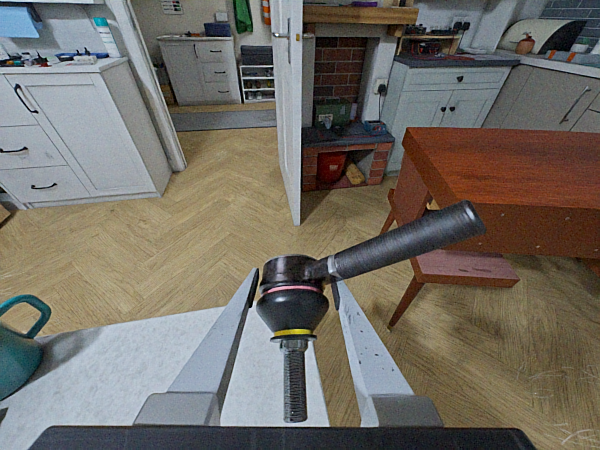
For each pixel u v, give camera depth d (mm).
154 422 77
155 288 1227
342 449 62
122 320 1099
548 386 933
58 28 1397
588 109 1300
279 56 1342
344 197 1861
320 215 1691
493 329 1098
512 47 1779
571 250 673
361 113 1933
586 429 837
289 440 63
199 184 1962
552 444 806
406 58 1521
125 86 1481
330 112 1772
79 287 1224
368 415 85
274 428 66
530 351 1029
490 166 721
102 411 276
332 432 65
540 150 814
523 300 1213
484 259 848
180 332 345
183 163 2116
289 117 1295
